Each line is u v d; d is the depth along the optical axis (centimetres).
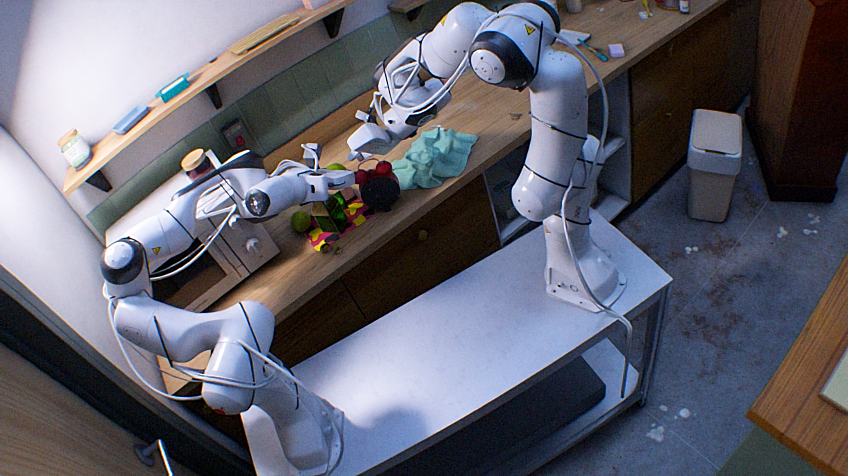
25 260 83.8
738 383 162.7
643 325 194.2
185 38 132.3
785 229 199.9
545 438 160.7
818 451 66.2
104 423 89.2
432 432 109.1
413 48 99.4
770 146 212.6
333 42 164.1
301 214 145.6
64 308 90.6
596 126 212.2
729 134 187.6
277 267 141.5
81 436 77.0
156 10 121.7
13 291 71.1
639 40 174.9
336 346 133.6
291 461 107.2
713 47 208.8
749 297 184.9
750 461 91.8
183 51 134.1
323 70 167.3
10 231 83.7
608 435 168.2
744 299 185.2
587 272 116.0
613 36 181.7
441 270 165.2
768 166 215.3
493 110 165.1
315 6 140.9
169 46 130.4
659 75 189.2
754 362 165.6
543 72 81.5
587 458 164.8
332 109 177.4
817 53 153.2
